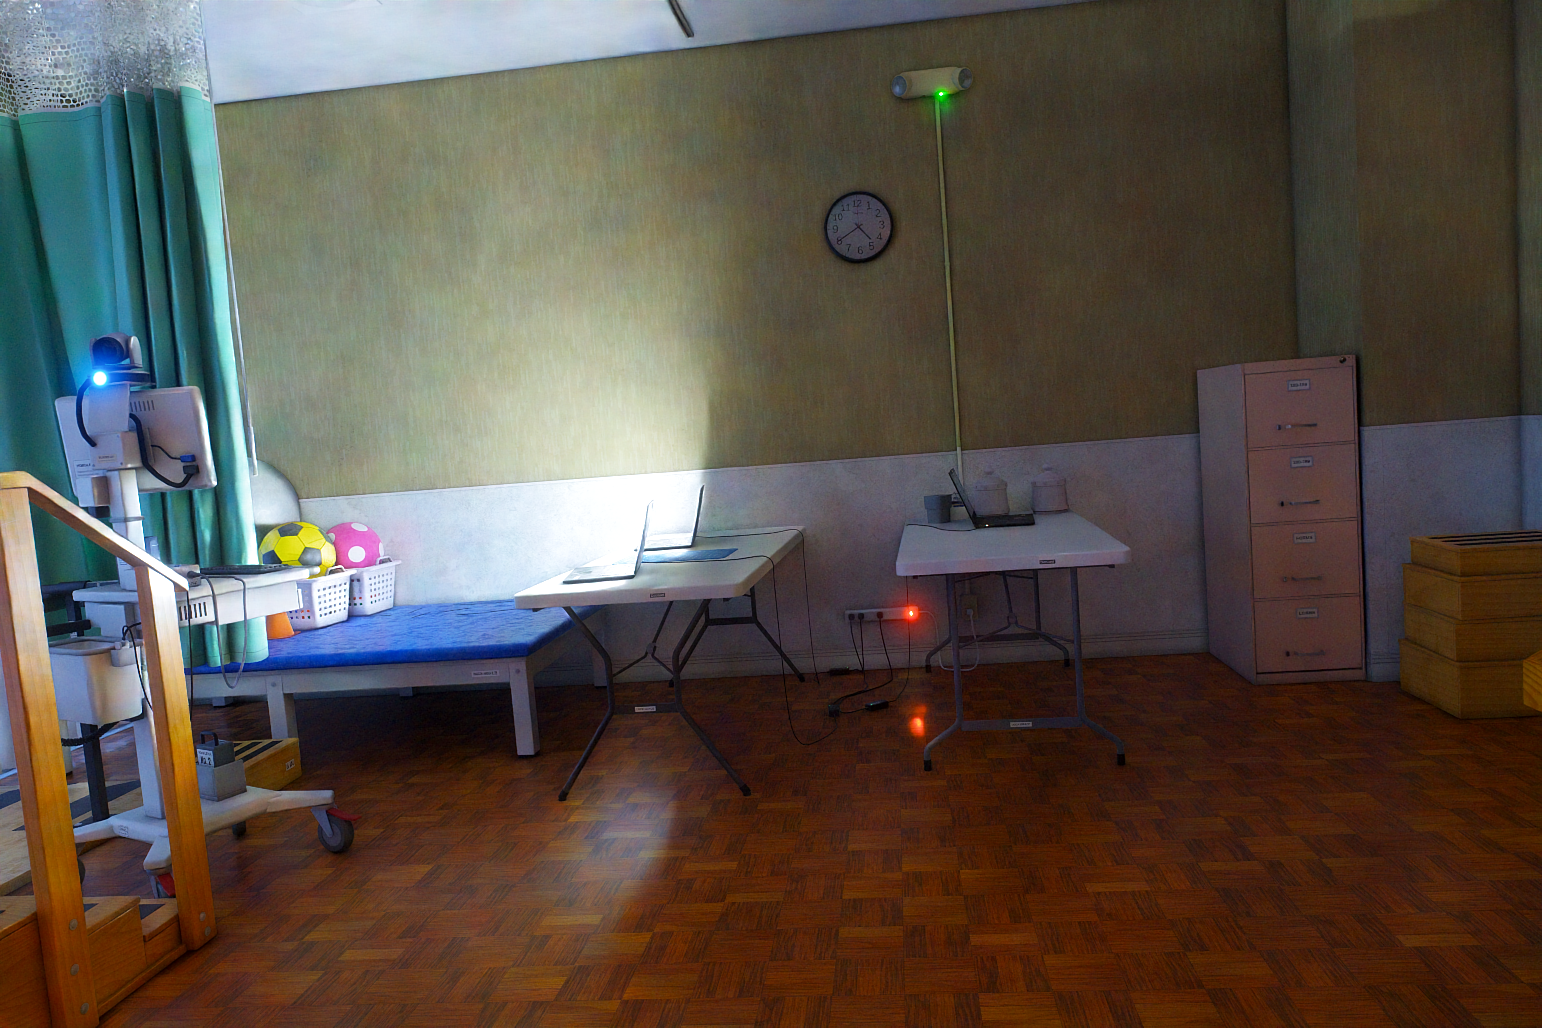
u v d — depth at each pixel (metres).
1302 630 4.327
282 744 4.036
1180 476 4.942
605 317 5.160
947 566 3.479
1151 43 4.794
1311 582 4.306
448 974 2.459
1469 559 3.719
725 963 2.411
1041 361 4.968
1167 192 4.844
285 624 4.640
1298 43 4.609
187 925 2.671
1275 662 4.349
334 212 5.252
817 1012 2.180
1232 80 4.773
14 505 2.217
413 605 5.321
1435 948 2.243
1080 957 2.317
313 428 5.362
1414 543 4.055
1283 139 4.773
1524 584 3.685
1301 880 2.600
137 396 3.053
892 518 5.096
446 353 5.257
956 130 4.914
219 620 3.060
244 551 3.577
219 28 4.371
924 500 4.715
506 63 5.017
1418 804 3.010
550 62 5.048
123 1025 2.342
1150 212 4.859
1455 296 4.134
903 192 4.963
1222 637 4.755
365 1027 2.257
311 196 5.256
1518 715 3.706
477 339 5.235
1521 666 3.691
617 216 5.110
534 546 5.291
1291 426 4.226
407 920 2.762
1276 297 4.836
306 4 4.186
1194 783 3.308
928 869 2.829
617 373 5.178
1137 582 5.005
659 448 5.190
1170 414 4.929
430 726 4.725
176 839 2.653
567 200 5.128
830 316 5.049
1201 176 4.823
